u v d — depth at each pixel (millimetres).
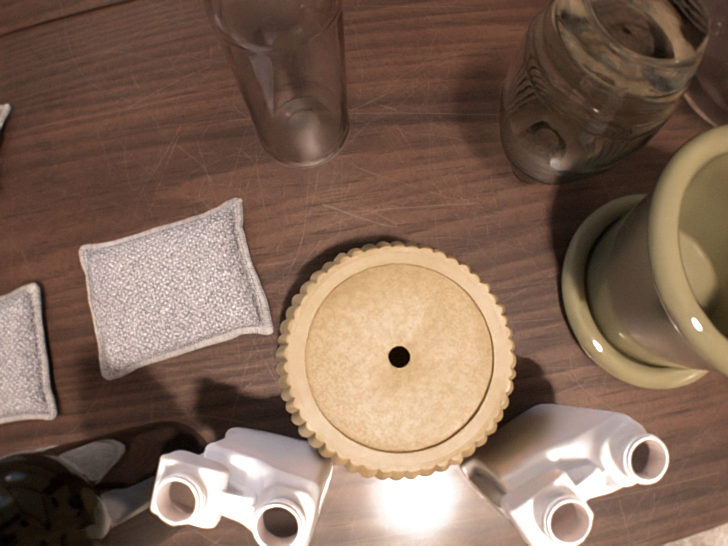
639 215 308
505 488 283
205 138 429
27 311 381
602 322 373
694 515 366
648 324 303
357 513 369
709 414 382
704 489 370
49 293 402
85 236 412
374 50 446
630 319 324
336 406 288
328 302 300
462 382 291
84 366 390
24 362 368
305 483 247
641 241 292
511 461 292
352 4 457
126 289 378
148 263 383
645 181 422
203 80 441
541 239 411
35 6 448
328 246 410
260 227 413
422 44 448
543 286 404
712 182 326
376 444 284
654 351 324
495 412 284
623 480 236
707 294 387
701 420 381
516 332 396
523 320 398
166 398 385
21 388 363
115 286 379
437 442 284
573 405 385
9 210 417
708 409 383
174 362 391
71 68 445
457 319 298
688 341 254
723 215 352
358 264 301
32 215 415
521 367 391
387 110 434
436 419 287
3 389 362
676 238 258
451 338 296
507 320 297
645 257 286
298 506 225
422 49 447
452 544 364
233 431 365
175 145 428
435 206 417
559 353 393
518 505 236
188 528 365
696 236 390
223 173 422
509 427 364
